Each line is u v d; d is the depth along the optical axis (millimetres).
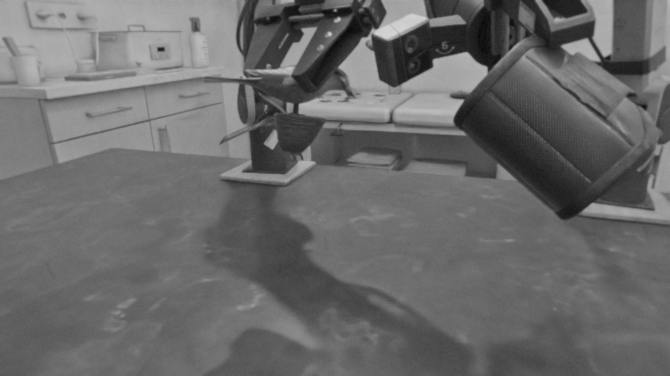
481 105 254
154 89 1673
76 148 1386
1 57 1364
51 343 396
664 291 456
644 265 507
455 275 494
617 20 586
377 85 2735
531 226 615
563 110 239
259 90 445
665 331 395
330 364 364
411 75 357
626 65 595
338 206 702
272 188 792
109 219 670
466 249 553
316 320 421
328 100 2340
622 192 648
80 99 1382
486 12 328
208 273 509
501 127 251
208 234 611
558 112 239
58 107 1316
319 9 428
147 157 1020
